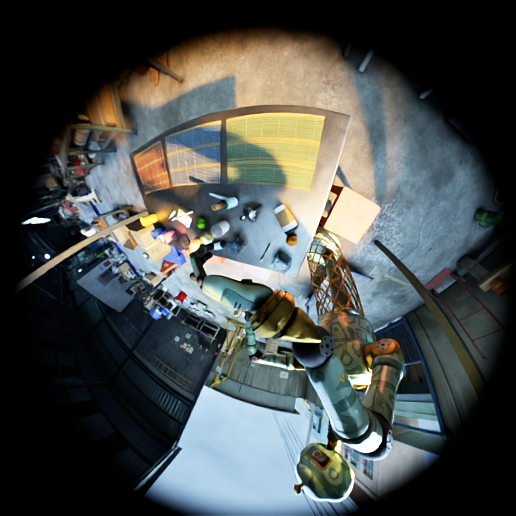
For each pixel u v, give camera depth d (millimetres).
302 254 497
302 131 185
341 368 90
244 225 473
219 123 193
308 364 99
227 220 474
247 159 277
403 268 523
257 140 228
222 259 1136
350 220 531
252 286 117
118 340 3471
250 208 371
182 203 451
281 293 117
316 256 1053
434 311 265
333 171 243
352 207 479
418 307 1140
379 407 80
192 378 3584
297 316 108
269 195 358
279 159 261
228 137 229
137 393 2262
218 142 242
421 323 1003
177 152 267
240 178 330
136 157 265
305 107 134
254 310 124
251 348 471
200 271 119
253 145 241
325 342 100
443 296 730
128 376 2562
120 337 3612
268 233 472
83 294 4144
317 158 231
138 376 2778
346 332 308
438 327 701
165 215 528
